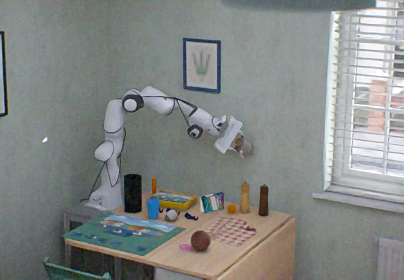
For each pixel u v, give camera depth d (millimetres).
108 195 4445
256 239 3937
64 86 4490
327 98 4206
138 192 4257
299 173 4363
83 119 4689
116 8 4717
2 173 4129
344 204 4271
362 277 4315
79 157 4703
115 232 3997
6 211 4195
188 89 4595
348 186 4410
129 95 4256
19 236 4315
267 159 4442
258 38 4302
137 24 4669
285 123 4336
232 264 3717
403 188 4254
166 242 3887
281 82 4293
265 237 4006
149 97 4290
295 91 4264
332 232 4344
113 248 3802
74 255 4537
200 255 3738
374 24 4002
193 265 3626
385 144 4263
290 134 4336
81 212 4420
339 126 4355
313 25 4129
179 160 4738
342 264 4358
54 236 4589
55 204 4558
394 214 4143
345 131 4357
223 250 3799
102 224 4106
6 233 4218
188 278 3602
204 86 4528
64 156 4574
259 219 4211
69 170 4634
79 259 4839
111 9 4736
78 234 3969
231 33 4376
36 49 4238
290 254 4289
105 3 4732
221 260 3683
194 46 4494
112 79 4849
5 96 4052
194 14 4464
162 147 4778
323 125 4228
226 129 4330
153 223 4123
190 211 4319
